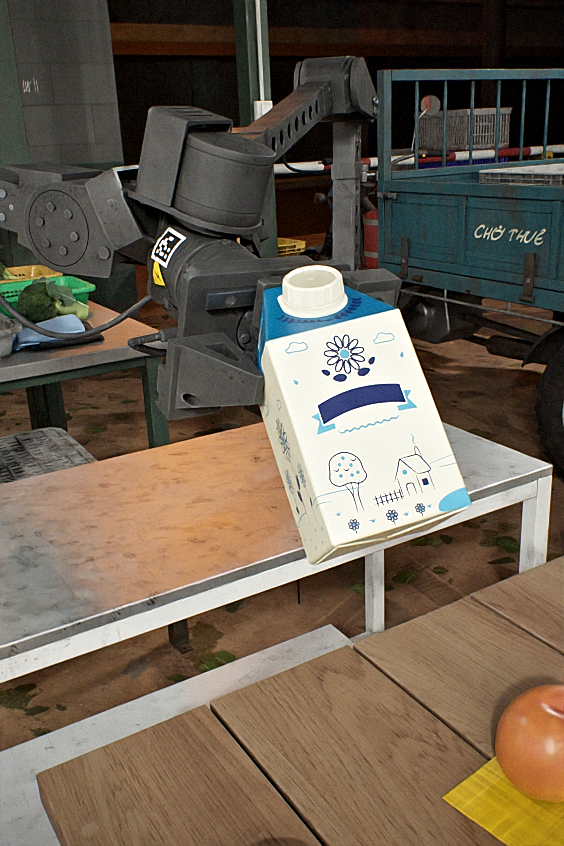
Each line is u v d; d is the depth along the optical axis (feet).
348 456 1.226
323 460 1.219
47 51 13.942
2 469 7.029
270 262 1.564
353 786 2.188
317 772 2.241
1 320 5.782
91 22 14.184
